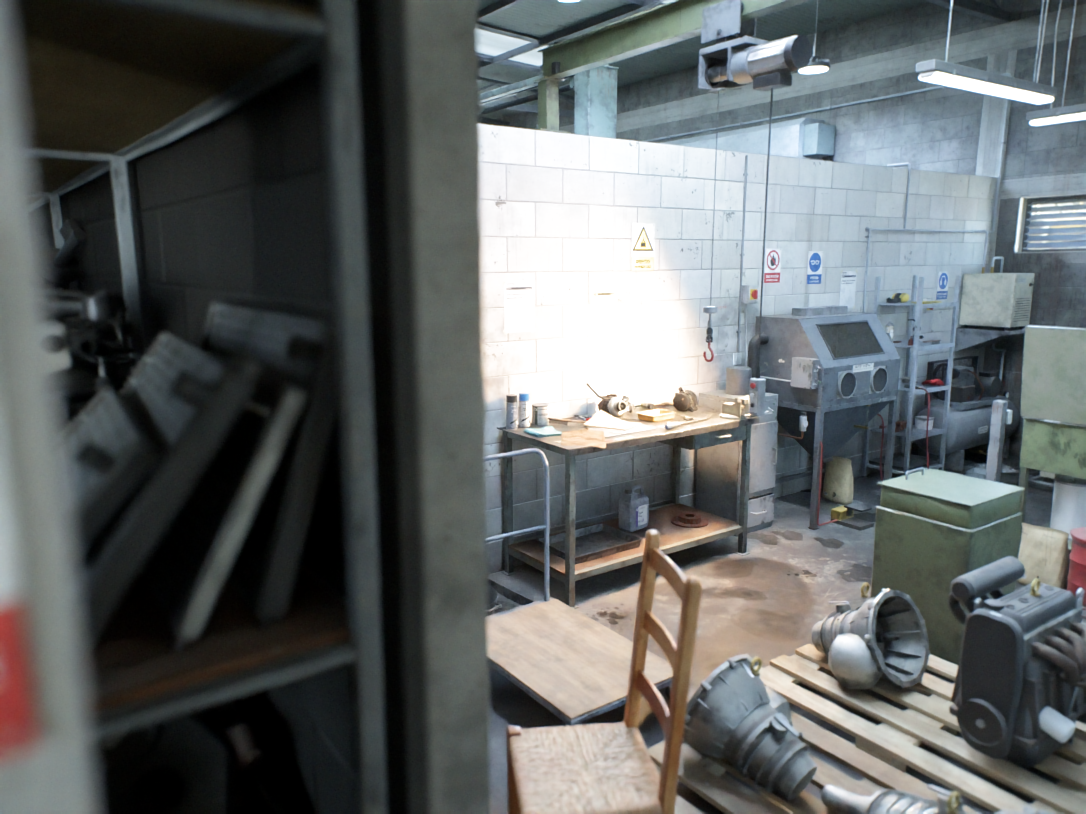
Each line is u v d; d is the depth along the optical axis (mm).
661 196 5272
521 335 4782
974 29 7727
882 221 6731
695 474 5842
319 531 1418
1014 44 7466
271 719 1782
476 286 1158
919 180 6954
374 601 1134
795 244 6129
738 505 5487
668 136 10952
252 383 1063
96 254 3125
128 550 1013
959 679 2904
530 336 4821
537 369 4885
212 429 1042
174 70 1239
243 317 1505
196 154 1797
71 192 3483
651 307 5360
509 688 3585
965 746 2935
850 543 5406
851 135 8833
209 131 1694
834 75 8928
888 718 3104
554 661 3433
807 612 4353
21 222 405
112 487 1044
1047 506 6225
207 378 1155
